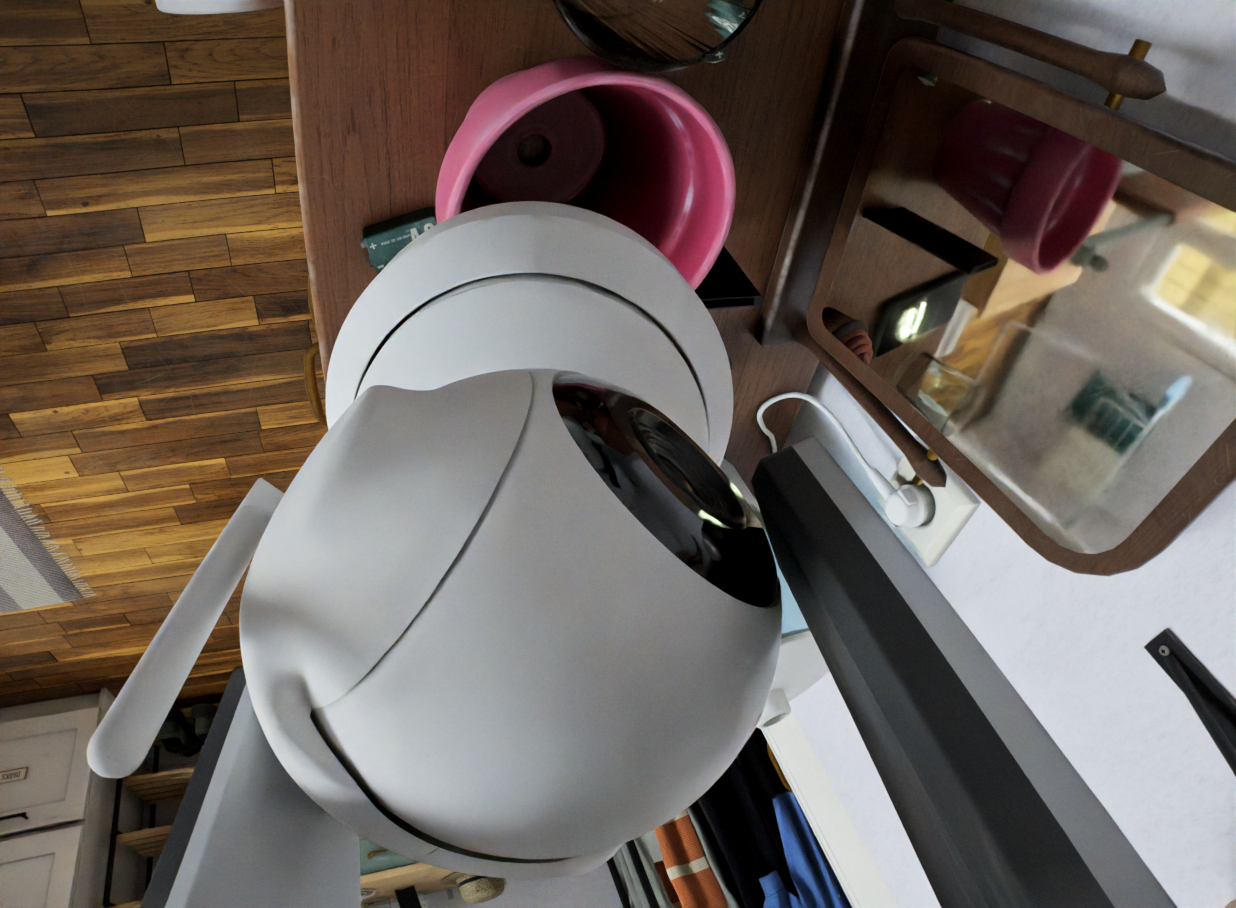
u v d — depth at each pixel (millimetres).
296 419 1468
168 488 1453
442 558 55
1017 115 305
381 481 60
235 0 735
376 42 308
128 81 884
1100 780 388
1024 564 447
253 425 1432
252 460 1497
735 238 480
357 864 76
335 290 398
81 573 1517
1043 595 432
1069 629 412
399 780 56
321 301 399
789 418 655
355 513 59
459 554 56
